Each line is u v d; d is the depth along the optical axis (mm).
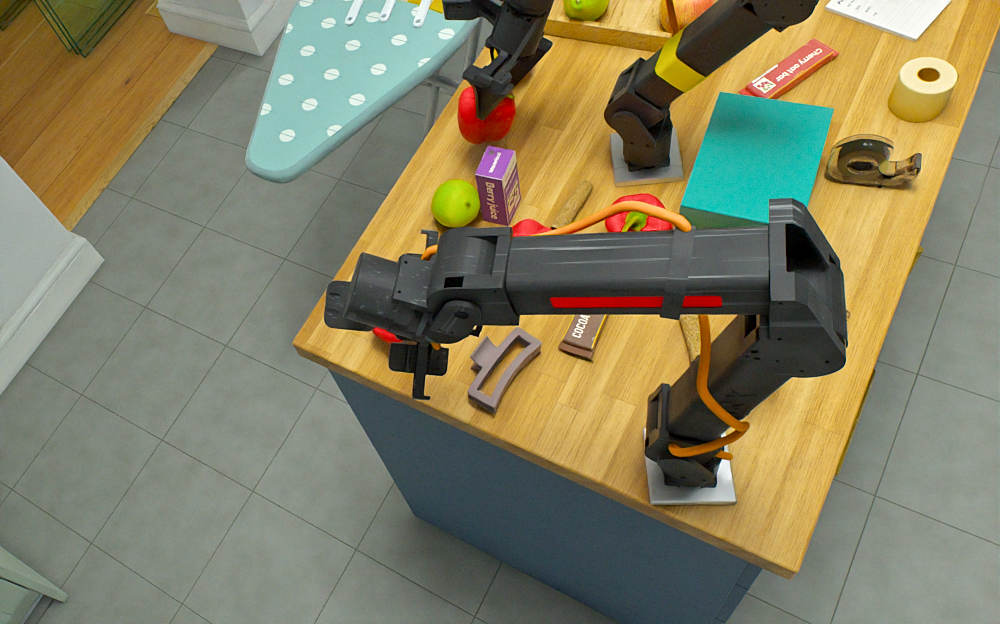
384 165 2501
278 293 2362
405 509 1967
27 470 2270
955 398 1799
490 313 698
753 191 1033
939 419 1786
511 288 667
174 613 1976
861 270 1042
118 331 2431
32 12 3325
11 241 2286
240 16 2771
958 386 1810
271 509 2047
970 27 1179
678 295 617
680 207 1051
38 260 2387
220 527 2055
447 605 1838
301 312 2312
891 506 1726
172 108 2850
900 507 1721
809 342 608
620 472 991
